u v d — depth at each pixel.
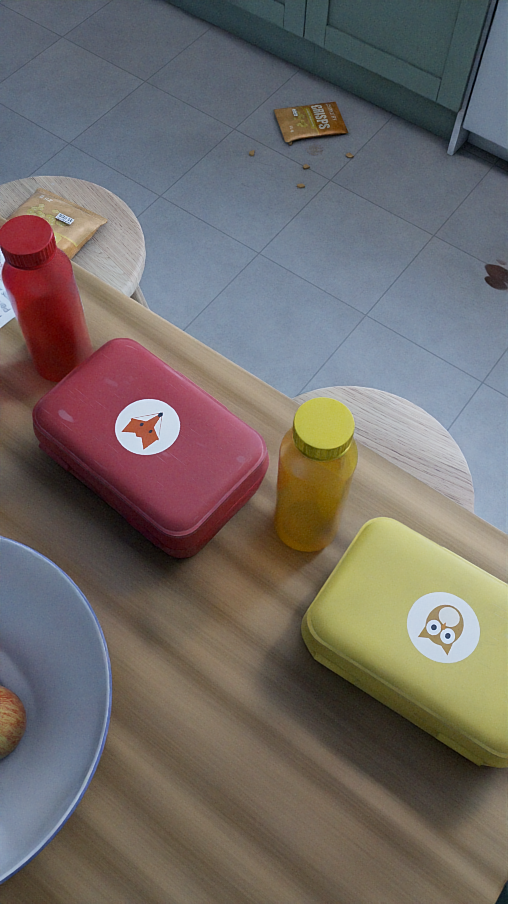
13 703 0.683
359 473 0.853
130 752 0.720
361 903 0.669
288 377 1.998
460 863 0.684
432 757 0.723
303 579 0.797
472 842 0.692
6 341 0.922
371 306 2.105
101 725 0.644
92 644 0.688
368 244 2.202
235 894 0.670
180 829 0.692
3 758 0.699
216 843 0.687
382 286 2.136
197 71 2.516
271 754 0.721
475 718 0.666
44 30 2.592
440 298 2.121
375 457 0.862
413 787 0.711
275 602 0.786
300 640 0.769
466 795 0.709
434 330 2.073
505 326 2.083
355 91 2.470
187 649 0.763
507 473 1.886
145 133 2.385
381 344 2.049
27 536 0.813
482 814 0.702
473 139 2.374
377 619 0.703
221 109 2.438
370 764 0.719
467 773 0.717
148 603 0.783
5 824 0.655
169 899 0.667
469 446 1.917
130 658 0.758
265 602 0.786
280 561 0.806
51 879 0.673
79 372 0.816
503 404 1.973
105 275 1.305
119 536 0.815
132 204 2.254
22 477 0.843
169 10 2.651
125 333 0.931
